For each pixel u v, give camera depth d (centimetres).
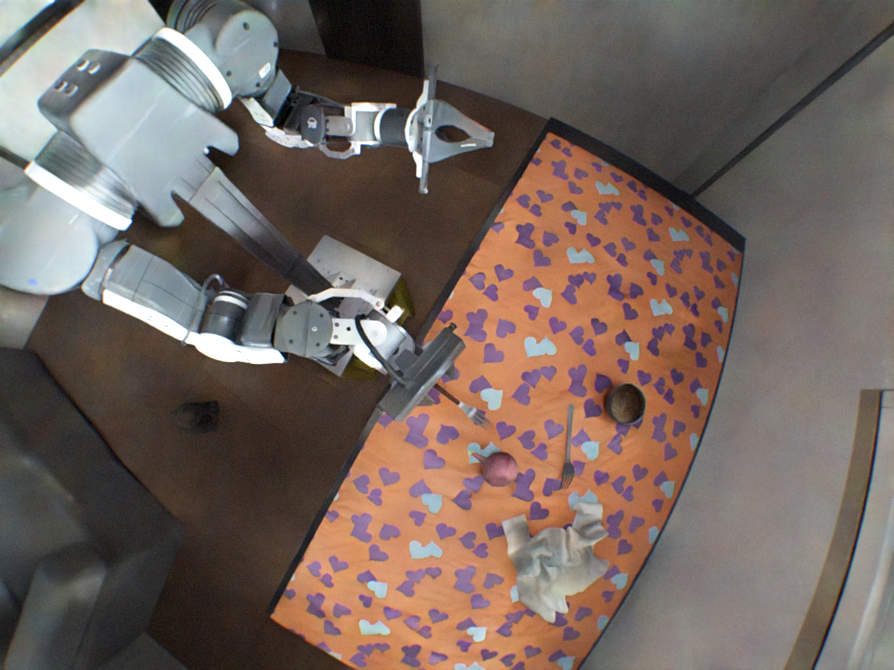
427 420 61.6
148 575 92.0
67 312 136.6
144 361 131.4
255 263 142.7
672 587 47.9
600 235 70.3
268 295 34.1
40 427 93.5
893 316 29.7
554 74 132.5
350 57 170.8
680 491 58.2
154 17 117.0
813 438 36.6
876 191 36.3
